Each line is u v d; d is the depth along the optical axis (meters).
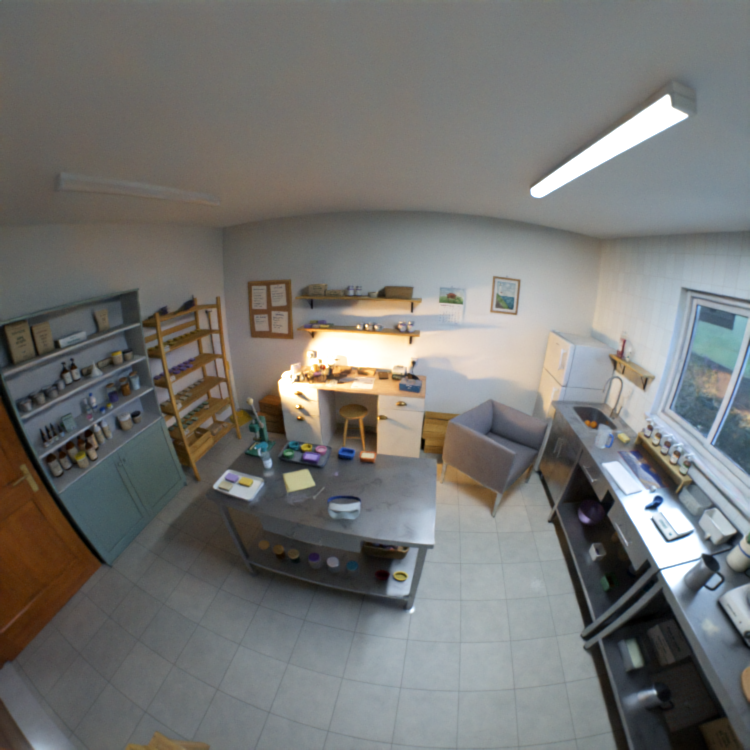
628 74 0.281
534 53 0.331
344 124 0.821
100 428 1.613
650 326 1.686
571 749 0.465
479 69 0.439
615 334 2.235
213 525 1.992
